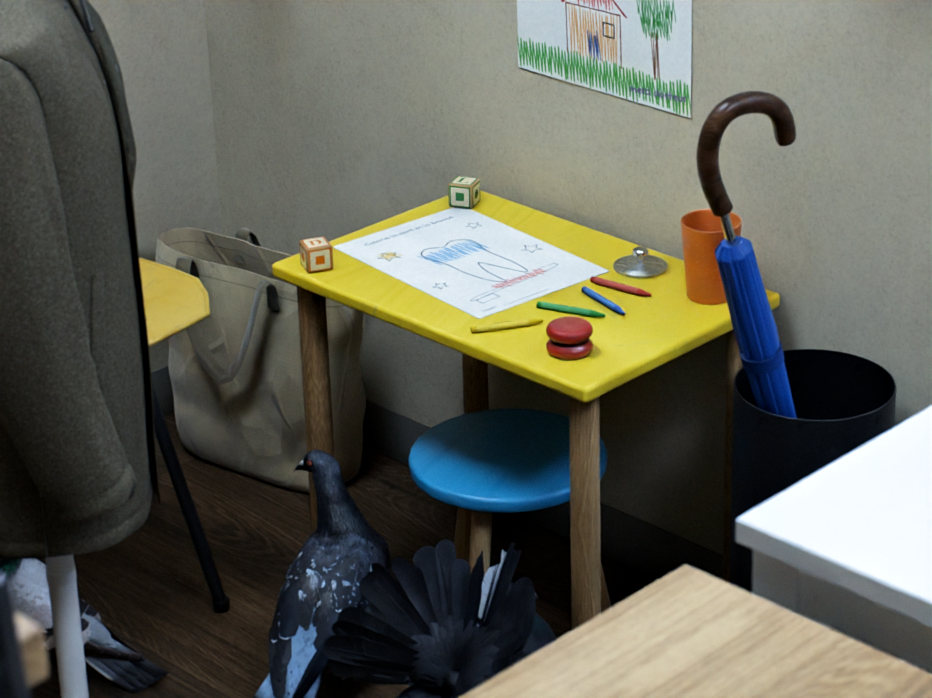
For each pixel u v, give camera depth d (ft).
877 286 9.391
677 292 9.670
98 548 8.230
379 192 11.279
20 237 7.515
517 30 10.303
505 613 9.118
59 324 7.654
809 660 5.779
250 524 11.238
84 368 7.765
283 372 11.229
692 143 9.823
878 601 5.975
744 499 9.232
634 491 10.719
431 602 9.250
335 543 9.917
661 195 10.034
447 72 10.698
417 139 10.977
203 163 12.014
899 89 9.018
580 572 9.311
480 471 9.776
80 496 7.897
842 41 9.131
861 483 6.403
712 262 9.461
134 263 8.323
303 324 10.020
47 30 7.579
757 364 8.859
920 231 9.161
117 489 7.944
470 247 10.089
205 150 12.001
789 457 9.007
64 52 7.664
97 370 8.007
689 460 10.416
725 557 10.118
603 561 10.925
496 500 9.572
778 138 8.467
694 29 9.622
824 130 9.328
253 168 11.883
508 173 10.632
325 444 10.247
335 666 9.283
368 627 9.268
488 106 10.585
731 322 9.456
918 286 9.251
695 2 9.574
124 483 7.964
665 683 5.689
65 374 7.710
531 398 10.998
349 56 11.121
